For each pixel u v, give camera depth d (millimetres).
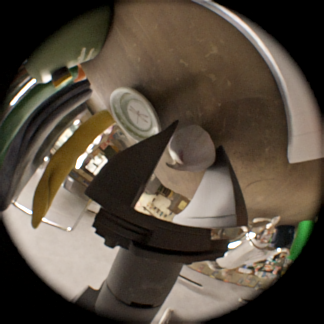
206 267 1281
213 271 1014
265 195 67
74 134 164
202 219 60
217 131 72
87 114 2357
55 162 129
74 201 1737
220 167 66
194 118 77
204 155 64
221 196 52
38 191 78
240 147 64
